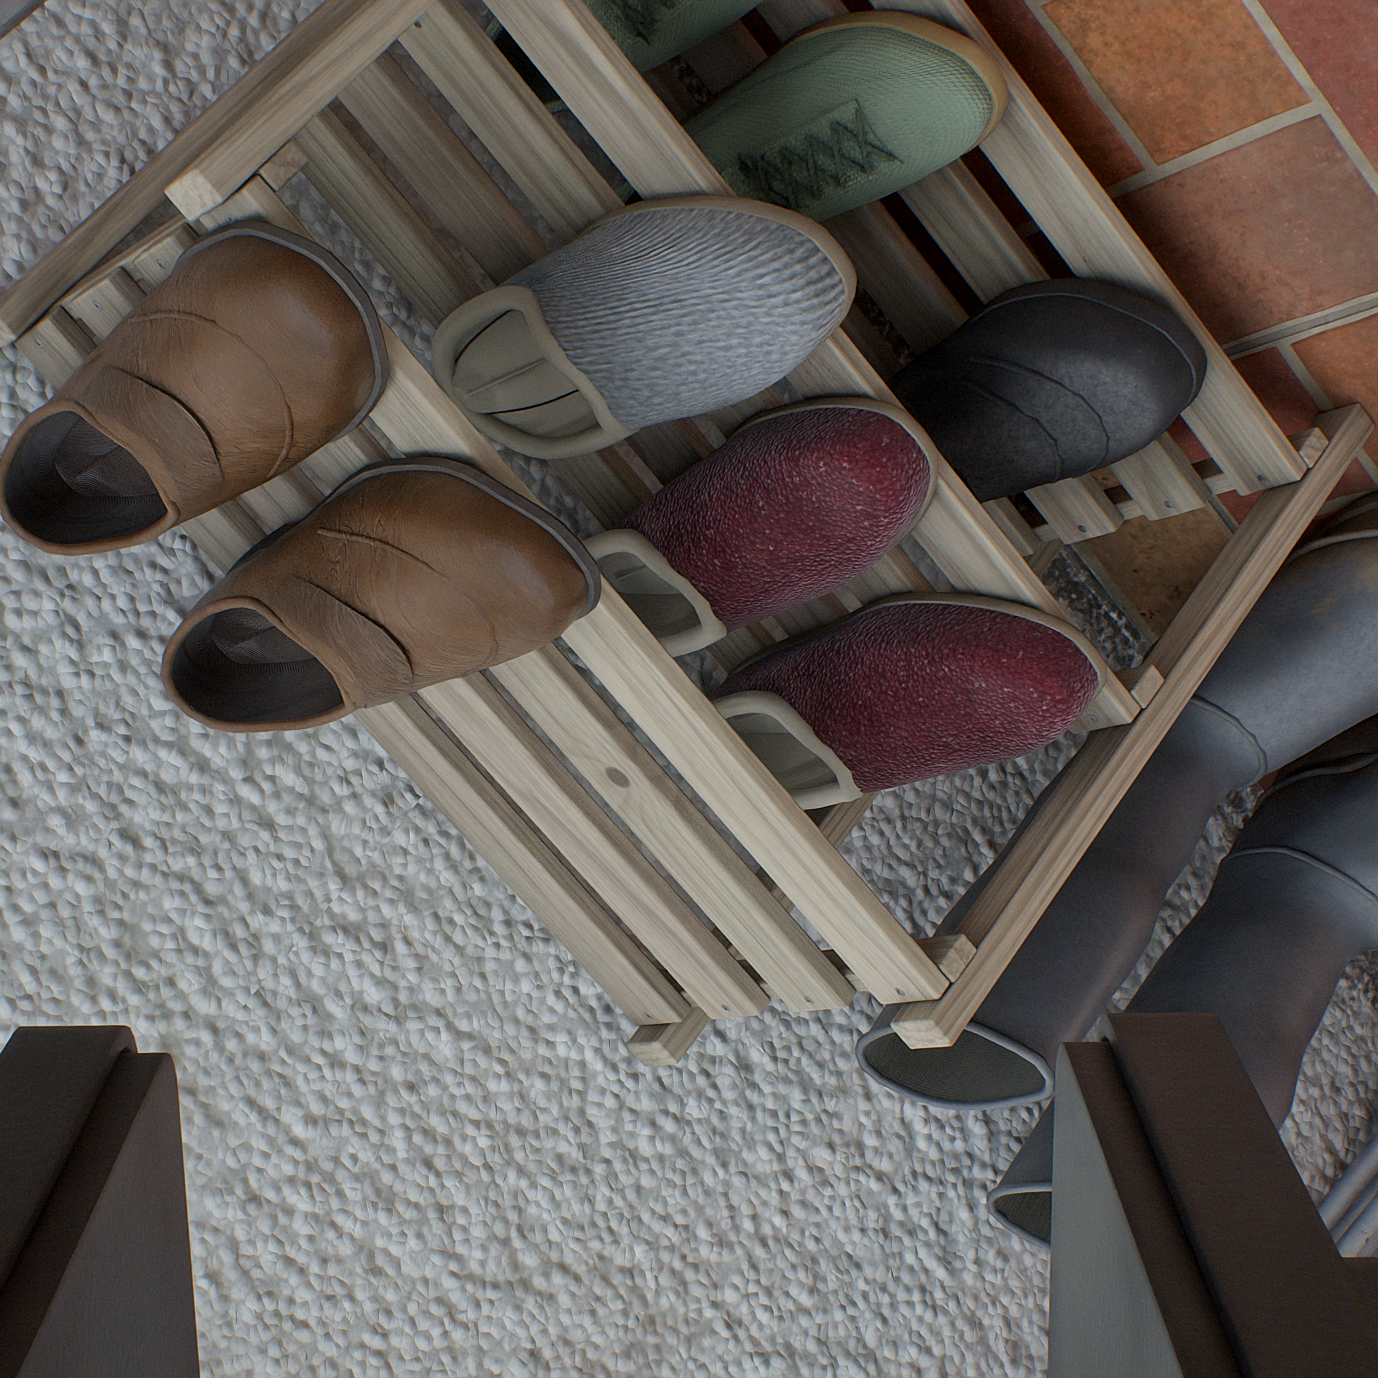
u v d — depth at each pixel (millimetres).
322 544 1217
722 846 1311
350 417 1175
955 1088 1525
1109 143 1463
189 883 1365
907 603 1388
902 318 1546
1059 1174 131
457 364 1443
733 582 1353
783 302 1225
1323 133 1379
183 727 1375
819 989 1341
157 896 1356
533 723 1488
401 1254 1406
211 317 1123
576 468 1487
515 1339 1437
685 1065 1514
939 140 1367
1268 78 1374
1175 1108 119
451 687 1333
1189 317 1430
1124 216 1494
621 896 1388
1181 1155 114
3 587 1331
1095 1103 122
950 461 1471
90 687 1348
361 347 1115
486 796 1403
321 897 1407
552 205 1338
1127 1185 114
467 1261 1426
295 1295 1371
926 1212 1594
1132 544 1682
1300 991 1558
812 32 1407
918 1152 1598
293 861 1399
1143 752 1373
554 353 1295
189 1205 1347
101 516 1323
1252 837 1655
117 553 1365
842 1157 1563
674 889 1525
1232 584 1423
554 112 1489
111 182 1388
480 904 1458
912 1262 1585
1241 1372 99
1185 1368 100
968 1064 1536
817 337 1244
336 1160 1392
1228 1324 101
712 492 1349
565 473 1496
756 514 1328
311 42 1415
